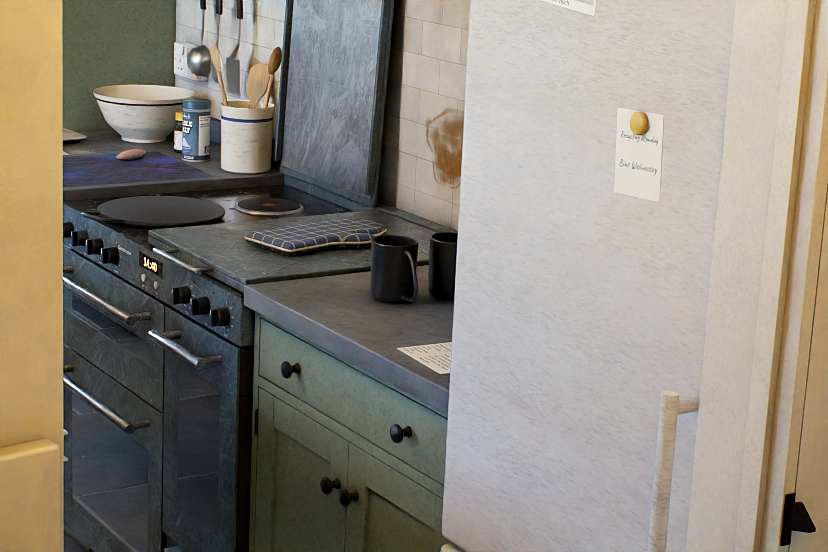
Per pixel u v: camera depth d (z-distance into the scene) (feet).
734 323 6.553
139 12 15.642
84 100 15.553
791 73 6.133
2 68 4.267
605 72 7.392
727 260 6.553
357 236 11.585
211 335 11.069
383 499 9.695
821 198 6.164
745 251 6.466
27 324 4.468
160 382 11.814
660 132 7.127
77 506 13.361
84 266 12.779
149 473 12.120
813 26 6.073
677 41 6.991
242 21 14.737
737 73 6.414
